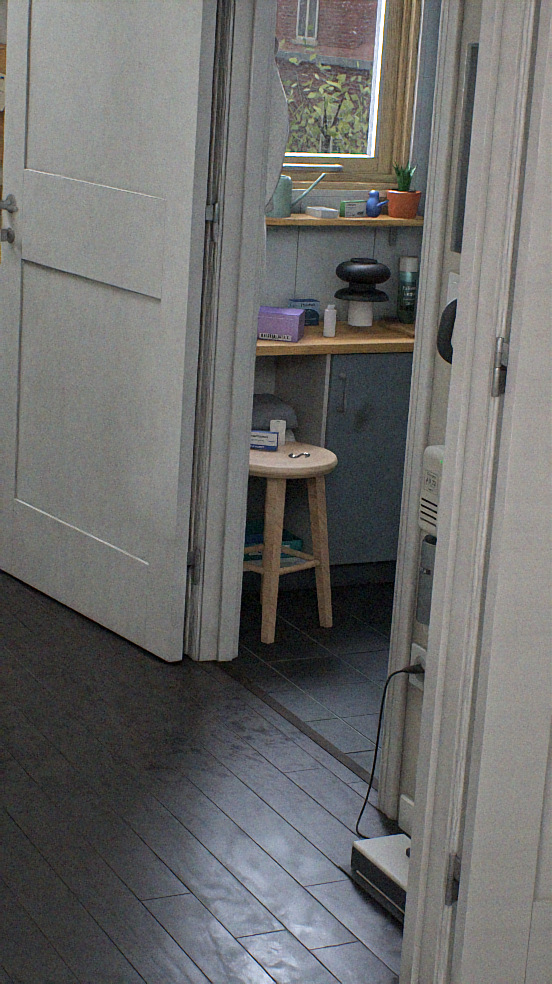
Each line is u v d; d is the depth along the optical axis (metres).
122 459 4.965
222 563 4.856
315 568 5.199
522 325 2.909
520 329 2.912
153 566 4.877
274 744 4.396
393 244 5.741
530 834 3.139
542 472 2.980
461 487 3.093
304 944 3.476
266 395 5.540
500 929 3.170
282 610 5.357
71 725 4.431
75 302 5.079
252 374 4.775
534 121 2.856
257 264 4.700
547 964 3.213
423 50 5.629
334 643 5.111
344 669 4.918
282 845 3.876
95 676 4.755
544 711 3.088
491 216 2.974
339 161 5.655
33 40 5.124
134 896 3.618
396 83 5.673
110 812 3.979
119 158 4.838
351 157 5.669
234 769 4.240
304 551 5.547
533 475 2.977
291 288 5.636
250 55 4.557
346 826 3.984
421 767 3.227
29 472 5.369
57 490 5.252
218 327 4.696
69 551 5.213
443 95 3.696
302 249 5.620
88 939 3.446
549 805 3.146
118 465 4.983
